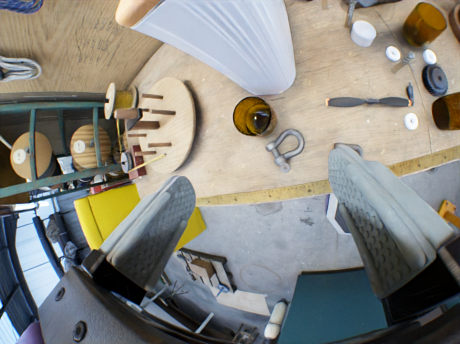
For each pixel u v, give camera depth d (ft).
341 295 2.193
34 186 0.942
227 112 1.229
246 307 5.697
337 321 1.530
